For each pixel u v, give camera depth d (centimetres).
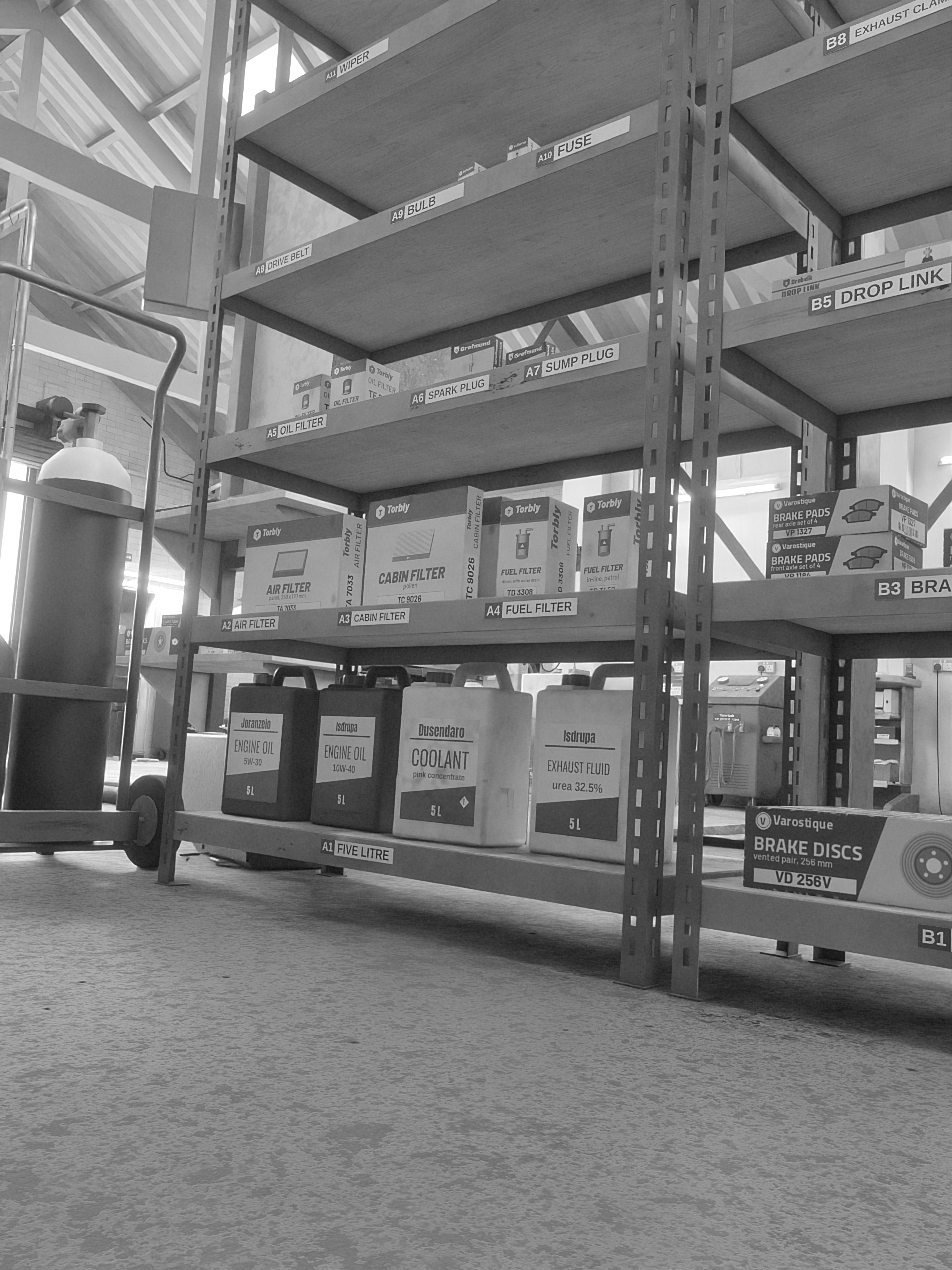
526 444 205.8
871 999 141.4
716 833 408.3
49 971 128.6
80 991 119.6
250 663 332.7
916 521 137.1
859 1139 86.1
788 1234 67.4
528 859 155.5
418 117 220.2
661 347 149.2
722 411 180.2
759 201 179.0
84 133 1059.5
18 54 1007.5
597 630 188.2
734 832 403.6
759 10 183.4
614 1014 124.1
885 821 126.0
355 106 217.7
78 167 642.5
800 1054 111.3
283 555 211.5
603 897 144.9
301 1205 67.4
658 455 147.4
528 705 179.0
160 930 160.4
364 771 190.2
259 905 191.2
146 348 1317.2
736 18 185.6
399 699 191.6
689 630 141.0
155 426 243.4
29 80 906.2
